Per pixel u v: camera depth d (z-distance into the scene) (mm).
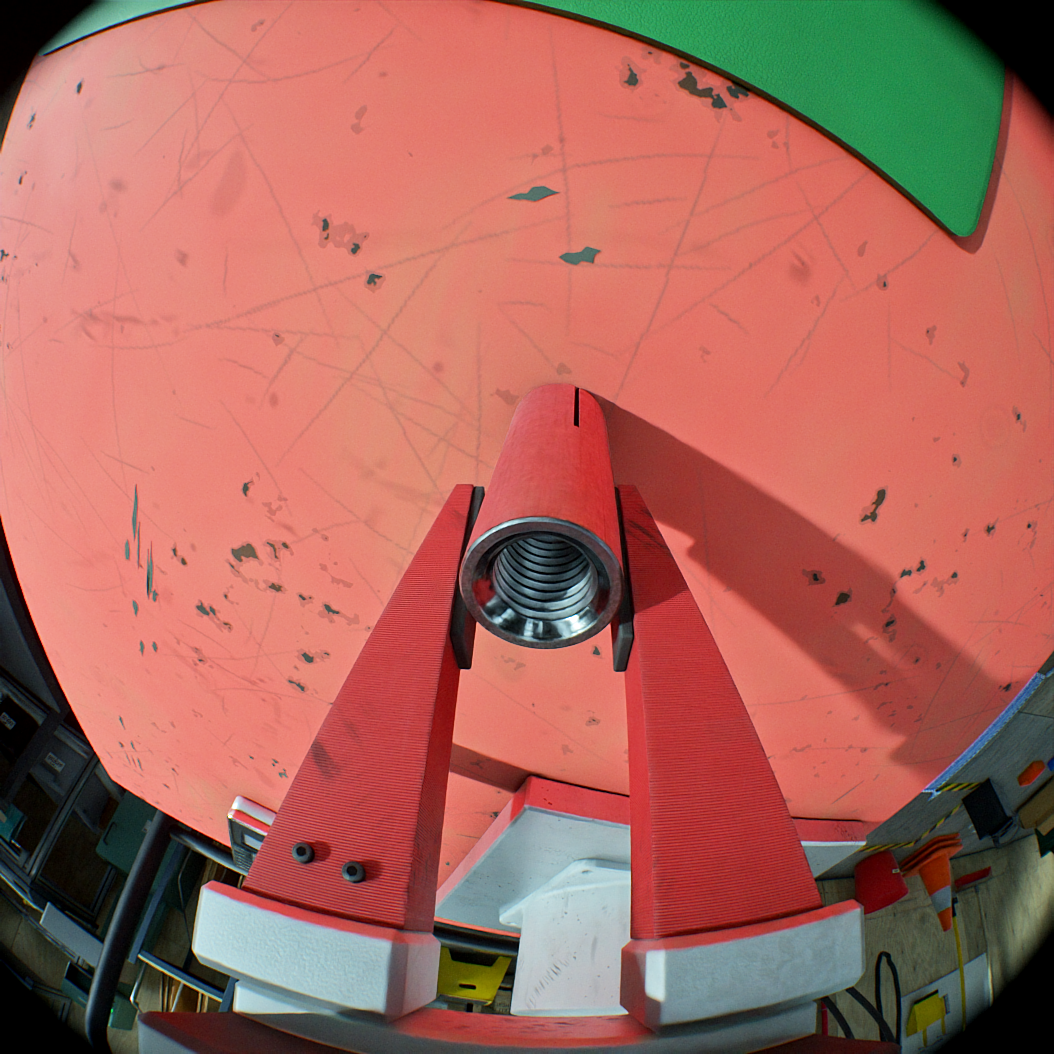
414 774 56
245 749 224
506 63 80
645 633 70
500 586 75
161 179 95
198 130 88
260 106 86
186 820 320
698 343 109
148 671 205
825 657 152
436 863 59
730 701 61
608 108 84
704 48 69
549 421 94
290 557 154
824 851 200
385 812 52
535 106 85
